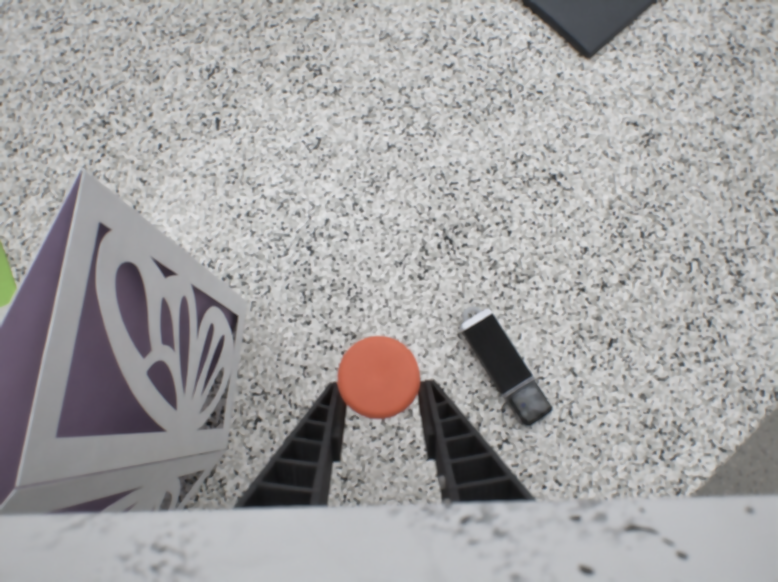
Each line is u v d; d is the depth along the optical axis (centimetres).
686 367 27.7
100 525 6.1
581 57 31.4
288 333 28.2
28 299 13.2
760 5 32.0
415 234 29.3
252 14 32.2
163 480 20.9
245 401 27.5
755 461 114.8
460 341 28.1
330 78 31.3
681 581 5.1
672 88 30.9
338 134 30.5
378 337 13.4
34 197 29.9
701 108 30.7
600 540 5.7
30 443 12.2
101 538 5.9
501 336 27.2
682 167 29.9
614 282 28.6
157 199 29.8
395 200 29.7
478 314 27.5
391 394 13.1
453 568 5.4
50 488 13.2
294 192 29.8
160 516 6.2
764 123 30.4
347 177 30.0
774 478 114.1
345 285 28.7
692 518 6.0
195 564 5.5
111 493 17.0
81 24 32.1
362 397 13.1
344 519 6.1
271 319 28.4
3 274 28.8
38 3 32.5
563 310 28.3
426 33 31.8
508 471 11.2
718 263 28.8
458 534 5.8
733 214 29.3
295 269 28.9
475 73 31.2
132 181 30.1
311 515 6.2
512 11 32.1
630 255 28.9
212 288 23.1
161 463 19.5
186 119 30.8
